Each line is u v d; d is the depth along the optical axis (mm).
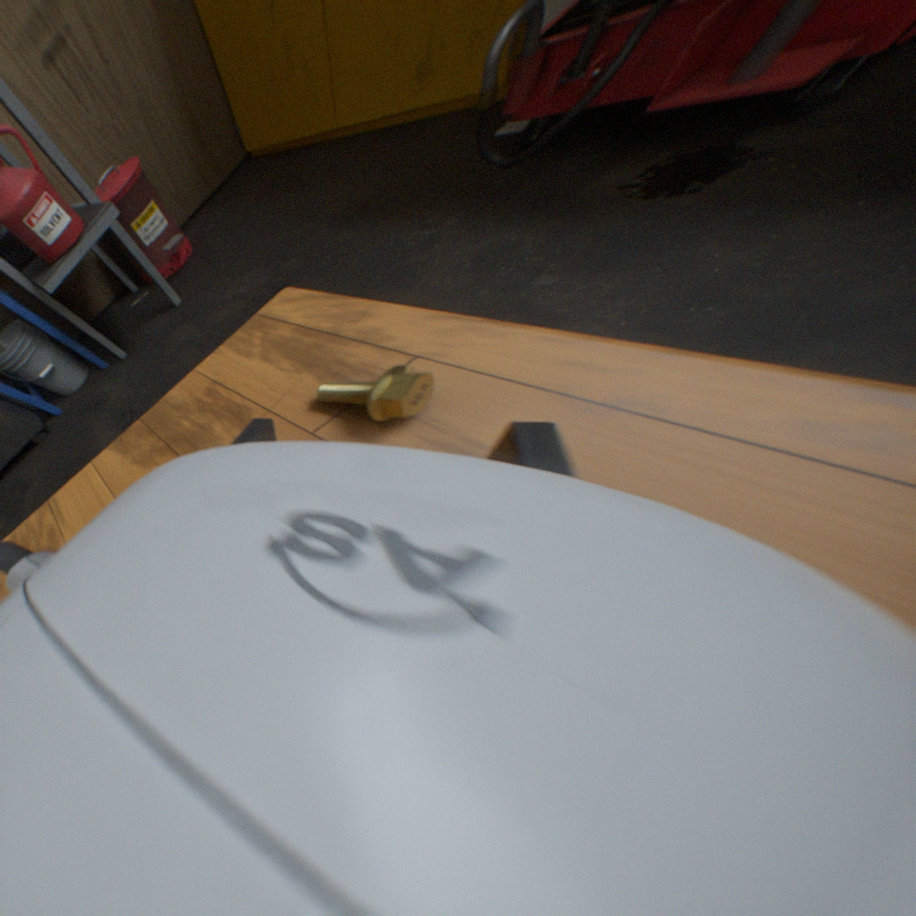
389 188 878
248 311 1015
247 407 109
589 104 569
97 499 137
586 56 517
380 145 964
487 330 76
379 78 874
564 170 634
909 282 369
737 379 52
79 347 1283
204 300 1181
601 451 58
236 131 1321
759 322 420
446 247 714
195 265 1318
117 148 1198
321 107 1029
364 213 895
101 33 978
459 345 78
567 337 67
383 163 928
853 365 369
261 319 122
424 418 76
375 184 914
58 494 156
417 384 67
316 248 950
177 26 1035
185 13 1021
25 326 1238
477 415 70
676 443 53
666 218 516
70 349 1737
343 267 862
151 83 1107
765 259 439
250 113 1200
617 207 560
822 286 403
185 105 1190
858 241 400
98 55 1009
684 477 51
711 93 458
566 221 597
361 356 92
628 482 54
